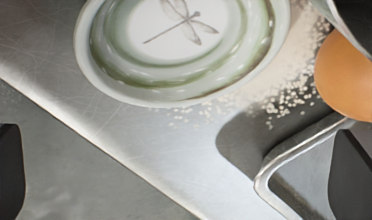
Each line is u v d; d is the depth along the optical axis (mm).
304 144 369
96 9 235
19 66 266
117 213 1707
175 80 295
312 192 462
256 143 386
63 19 259
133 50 275
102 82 263
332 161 129
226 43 296
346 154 118
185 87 297
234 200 422
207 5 276
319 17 329
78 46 244
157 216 1805
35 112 1320
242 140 377
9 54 260
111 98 304
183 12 272
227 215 432
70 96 291
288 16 284
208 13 279
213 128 356
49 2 251
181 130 345
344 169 119
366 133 121
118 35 264
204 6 275
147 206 1747
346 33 73
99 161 1522
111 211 1688
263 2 282
